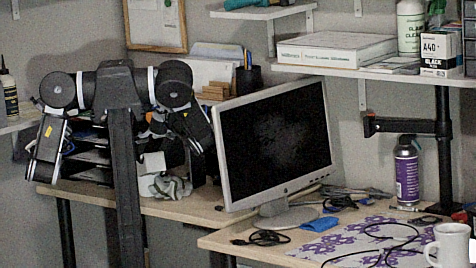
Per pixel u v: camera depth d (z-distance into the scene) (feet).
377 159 12.822
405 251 11.059
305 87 12.293
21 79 13.807
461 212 12.021
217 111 11.400
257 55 13.579
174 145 14.336
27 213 14.054
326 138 12.539
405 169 12.246
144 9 14.524
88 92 11.431
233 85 13.549
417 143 12.253
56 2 14.055
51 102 11.430
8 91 12.798
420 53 11.216
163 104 11.537
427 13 12.060
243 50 13.696
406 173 12.254
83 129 14.393
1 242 13.834
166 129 12.631
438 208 12.101
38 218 14.175
